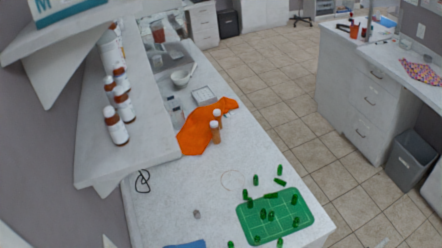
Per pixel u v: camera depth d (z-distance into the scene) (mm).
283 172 990
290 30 4260
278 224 823
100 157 531
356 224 1638
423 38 1526
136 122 608
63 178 444
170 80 1593
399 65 1491
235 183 979
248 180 982
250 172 1010
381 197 1758
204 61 1727
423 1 1374
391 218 1600
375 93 1684
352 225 1640
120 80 679
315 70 3220
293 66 3338
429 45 1492
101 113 654
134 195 976
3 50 303
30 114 377
